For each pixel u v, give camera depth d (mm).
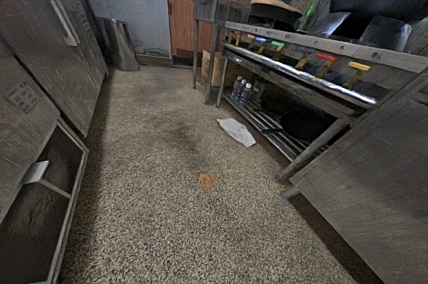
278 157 910
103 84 1157
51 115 369
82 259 379
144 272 385
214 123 1062
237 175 720
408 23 367
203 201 576
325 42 416
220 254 452
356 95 364
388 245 337
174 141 814
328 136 488
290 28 717
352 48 367
